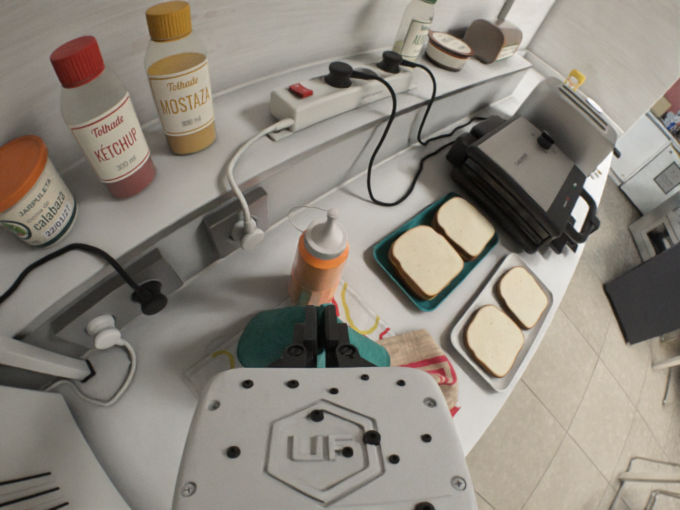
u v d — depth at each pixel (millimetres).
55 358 238
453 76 547
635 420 1317
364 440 88
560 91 594
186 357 349
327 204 500
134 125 230
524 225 506
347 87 376
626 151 2271
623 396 1386
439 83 515
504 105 826
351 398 105
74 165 286
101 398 296
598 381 1407
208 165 321
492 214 538
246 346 312
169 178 304
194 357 352
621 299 1605
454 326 442
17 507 102
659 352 1623
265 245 444
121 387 311
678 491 1066
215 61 335
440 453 83
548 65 1071
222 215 326
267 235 452
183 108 263
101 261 246
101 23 194
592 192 726
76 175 281
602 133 529
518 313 457
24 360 188
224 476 72
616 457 1182
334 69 349
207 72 255
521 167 495
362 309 426
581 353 1475
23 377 233
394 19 483
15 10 118
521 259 515
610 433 1255
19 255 224
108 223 265
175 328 363
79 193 272
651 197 2250
